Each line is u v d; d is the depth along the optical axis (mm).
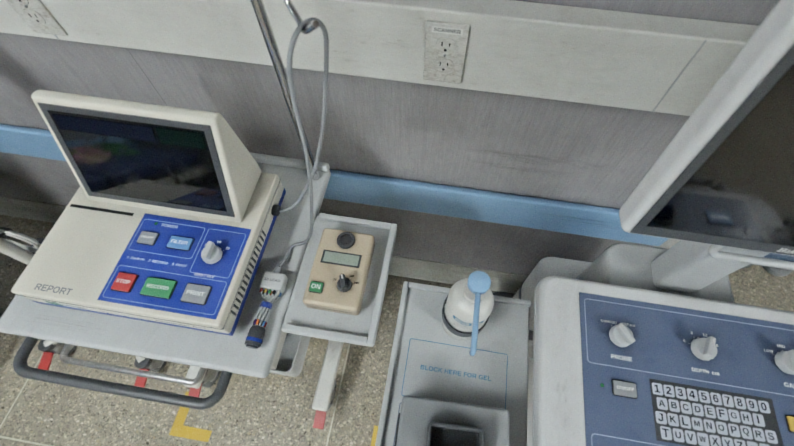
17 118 1168
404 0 633
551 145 912
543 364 670
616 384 650
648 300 723
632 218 533
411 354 737
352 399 1431
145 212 735
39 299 683
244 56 764
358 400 1429
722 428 624
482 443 580
